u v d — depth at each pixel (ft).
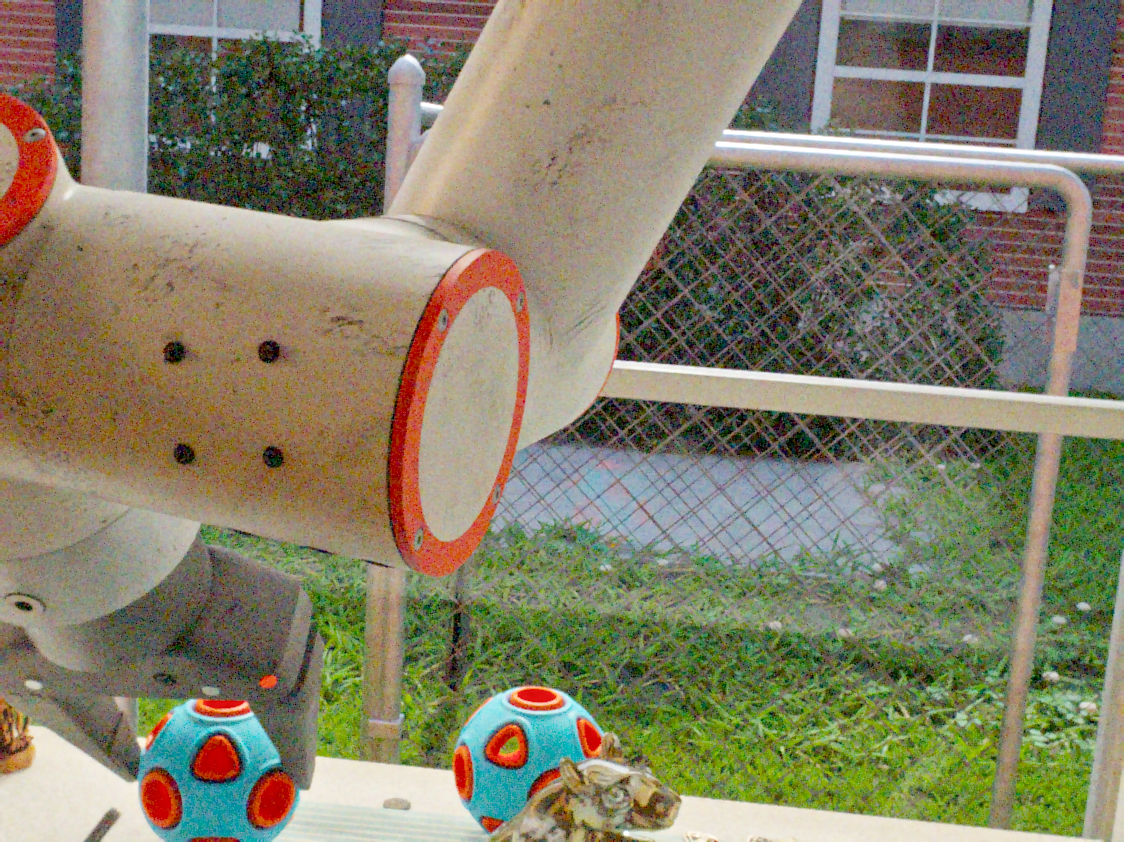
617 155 1.323
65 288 1.117
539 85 1.312
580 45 1.294
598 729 1.996
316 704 1.755
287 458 1.066
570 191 1.330
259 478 1.084
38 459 1.165
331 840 1.984
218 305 1.083
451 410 1.106
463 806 1.982
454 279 1.068
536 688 2.020
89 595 1.401
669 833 2.085
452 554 1.168
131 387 1.094
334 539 1.108
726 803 2.194
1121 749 2.650
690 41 1.291
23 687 1.639
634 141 1.321
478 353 1.139
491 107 1.338
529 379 1.331
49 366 1.114
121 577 1.407
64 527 1.328
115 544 1.377
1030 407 2.582
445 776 2.220
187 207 1.176
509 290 1.181
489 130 1.338
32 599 1.385
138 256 1.119
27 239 1.144
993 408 2.588
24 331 1.119
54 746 2.231
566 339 1.409
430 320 1.043
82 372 1.105
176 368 1.081
